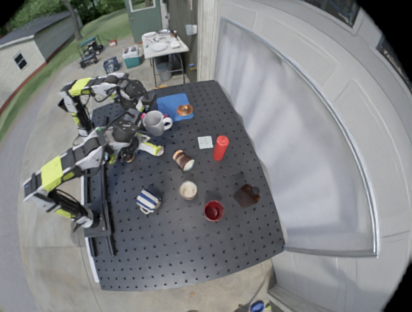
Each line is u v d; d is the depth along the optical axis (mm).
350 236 244
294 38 410
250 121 782
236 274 1311
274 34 513
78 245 1398
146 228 679
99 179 771
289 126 497
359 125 296
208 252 636
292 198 562
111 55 3077
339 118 233
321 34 251
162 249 643
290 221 605
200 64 1526
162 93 1005
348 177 259
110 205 718
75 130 2039
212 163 794
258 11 480
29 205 1545
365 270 216
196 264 616
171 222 702
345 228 272
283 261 1084
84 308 1043
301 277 788
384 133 172
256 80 604
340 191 295
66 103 443
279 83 459
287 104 462
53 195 313
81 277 1236
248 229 669
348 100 310
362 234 193
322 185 377
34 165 1830
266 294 1179
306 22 273
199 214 703
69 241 1405
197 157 808
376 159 238
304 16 254
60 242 1385
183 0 1027
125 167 794
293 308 666
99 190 747
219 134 859
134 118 395
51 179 263
